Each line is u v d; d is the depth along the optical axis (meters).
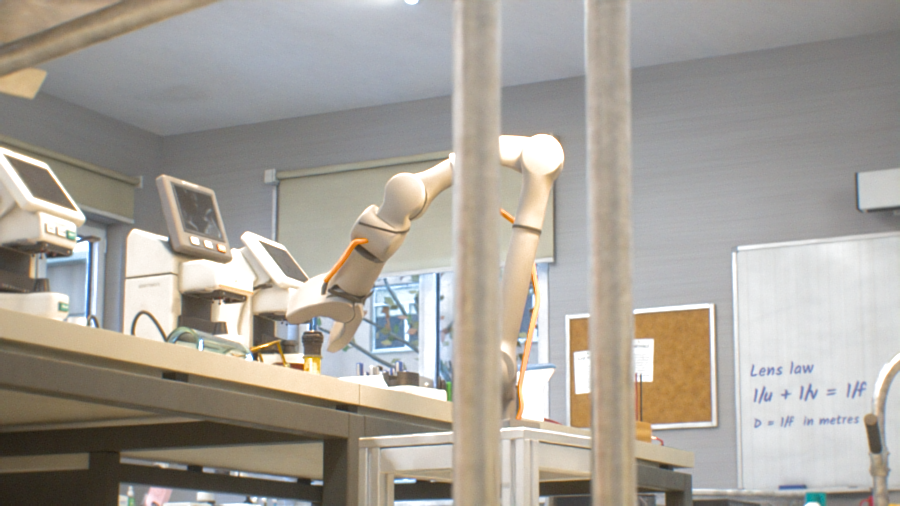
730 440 8.964
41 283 2.954
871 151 8.869
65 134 10.141
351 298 3.004
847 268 8.813
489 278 0.983
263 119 10.549
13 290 2.962
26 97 1.704
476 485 0.961
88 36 1.475
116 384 2.463
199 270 3.379
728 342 9.051
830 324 8.807
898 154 8.803
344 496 2.955
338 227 10.186
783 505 8.786
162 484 4.112
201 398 2.628
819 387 8.782
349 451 2.968
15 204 2.948
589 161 1.085
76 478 3.783
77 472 3.788
